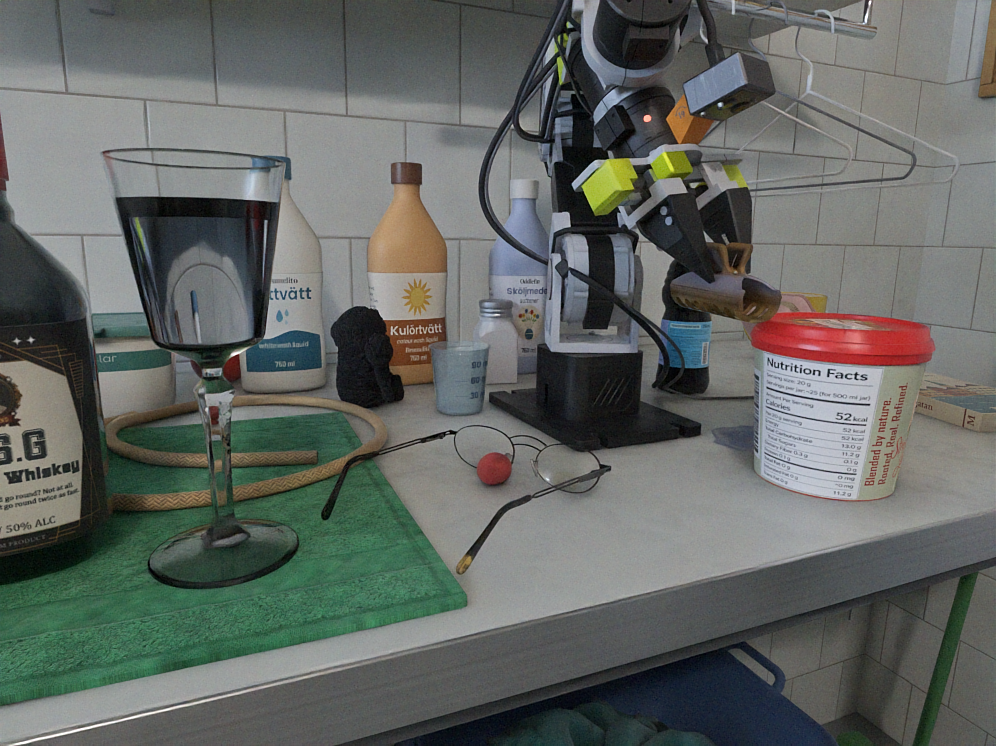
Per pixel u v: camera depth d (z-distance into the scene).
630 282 0.548
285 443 0.517
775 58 1.062
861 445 0.415
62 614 0.279
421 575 0.318
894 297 1.283
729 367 0.876
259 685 0.243
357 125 0.829
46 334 0.289
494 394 0.664
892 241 1.250
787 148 1.107
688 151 0.449
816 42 1.088
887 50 1.154
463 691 0.278
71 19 0.693
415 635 0.276
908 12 1.156
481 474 0.434
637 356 0.583
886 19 1.139
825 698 1.445
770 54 1.056
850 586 0.369
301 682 0.248
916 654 1.356
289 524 0.371
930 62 1.201
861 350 0.397
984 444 0.553
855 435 0.414
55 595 0.293
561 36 0.550
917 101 1.206
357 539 0.355
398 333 0.722
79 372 0.306
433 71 0.853
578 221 0.587
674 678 1.051
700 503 0.420
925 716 1.150
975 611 1.240
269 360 0.684
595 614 0.299
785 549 0.359
